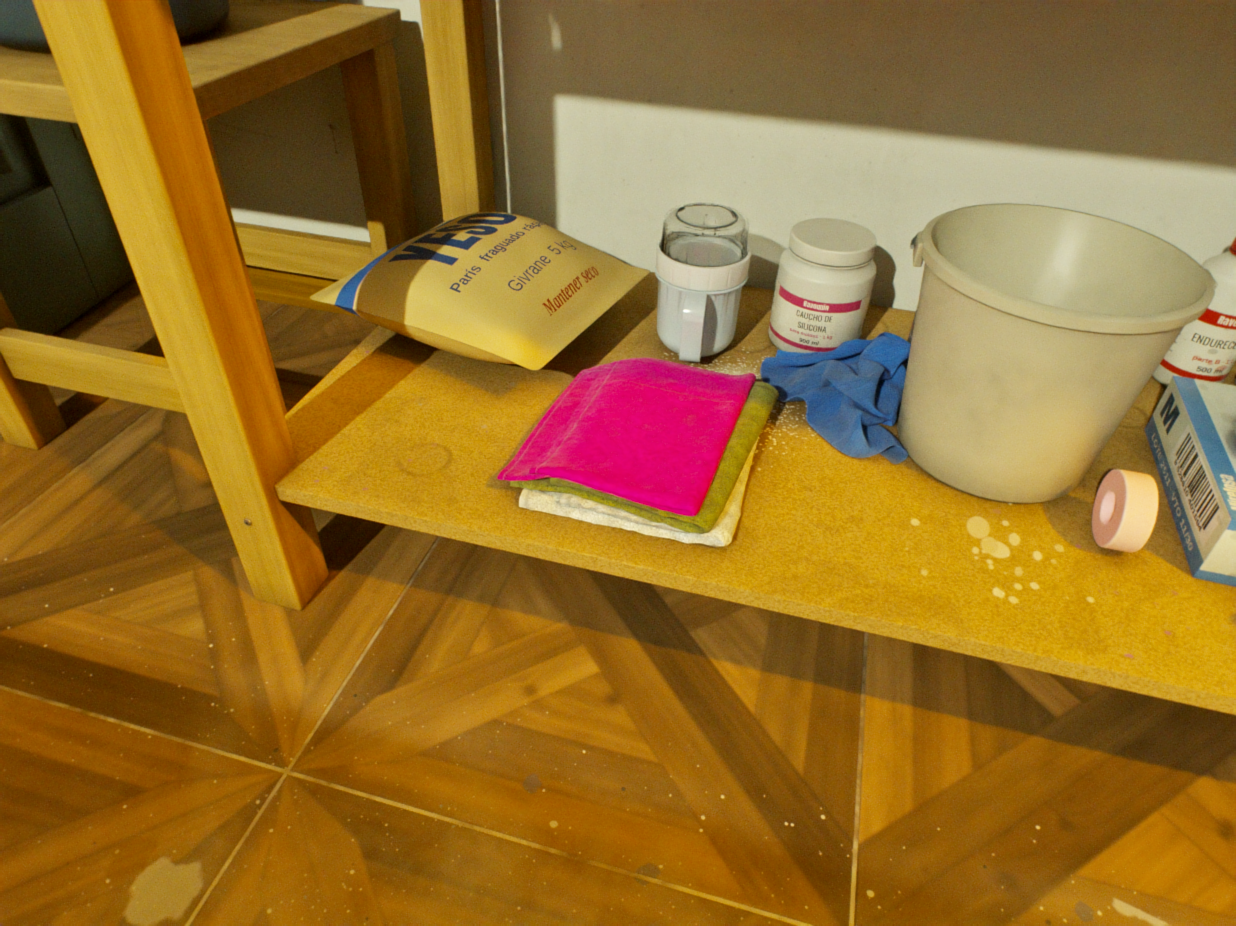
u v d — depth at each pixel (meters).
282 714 0.744
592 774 0.707
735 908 0.624
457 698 0.763
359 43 0.917
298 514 0.798
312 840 0.655
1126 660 0.621
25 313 1.173
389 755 0.715
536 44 1.002
